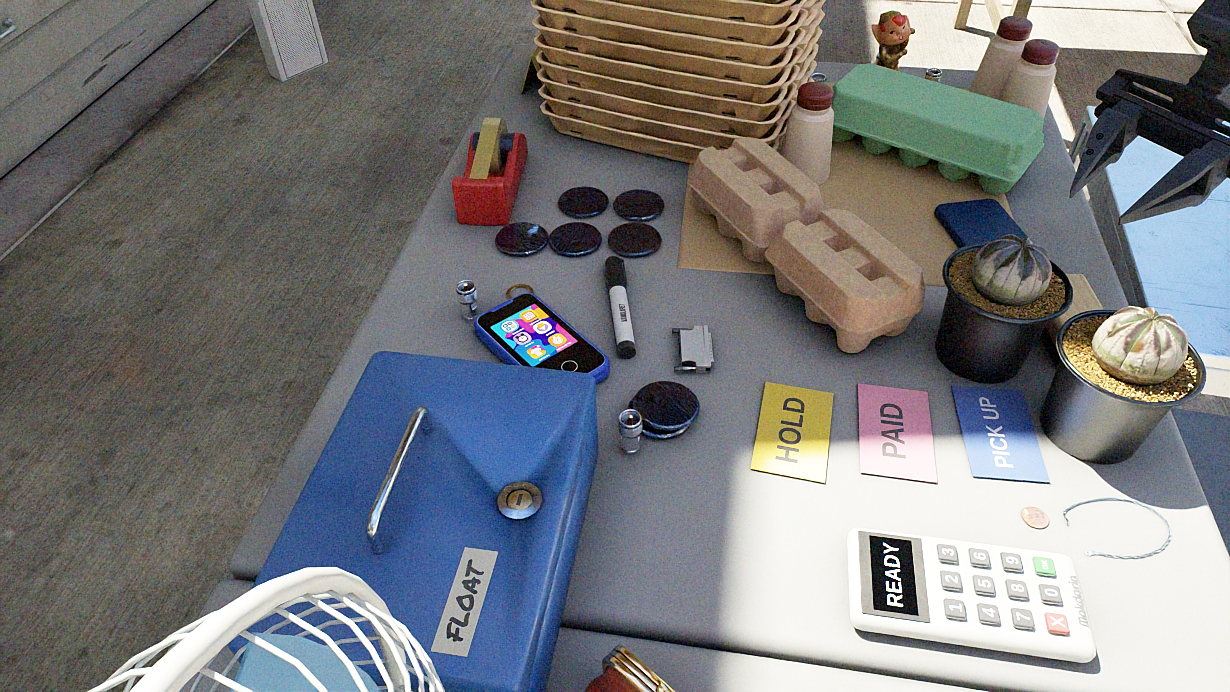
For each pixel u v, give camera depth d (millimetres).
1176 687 571
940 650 591
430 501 572
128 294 2018
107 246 2152
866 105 995
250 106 2650
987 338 730
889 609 591
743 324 829
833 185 995
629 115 1010
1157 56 2779
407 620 511
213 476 1631
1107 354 649
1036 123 948
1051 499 679
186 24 3060
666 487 693
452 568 536
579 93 1023
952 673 584
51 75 2500
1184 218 980
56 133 2536
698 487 692
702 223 947
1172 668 580
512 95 1162
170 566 1493
